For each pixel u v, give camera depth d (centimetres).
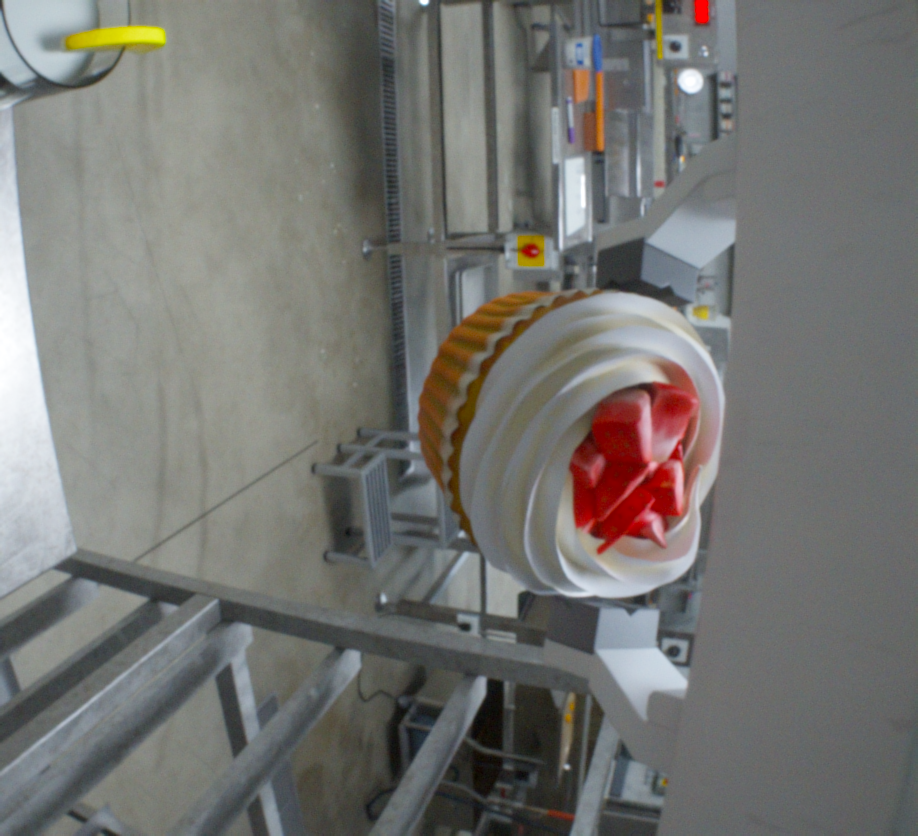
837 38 9.8
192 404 182.6
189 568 184.8
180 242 172.2
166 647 59.2
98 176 143.5
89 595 75.9
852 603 8.3
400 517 281.4
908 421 8.2
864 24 9.4
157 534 172.2
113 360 154.4
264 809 74.9
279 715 53.6
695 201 13.6
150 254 162.5
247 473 208.5
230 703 70.7
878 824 7.1
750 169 11.2
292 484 233.0
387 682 319.5
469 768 324.6
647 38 211.6
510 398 13.0
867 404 8.7
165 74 158.2
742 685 9.4
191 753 185.9
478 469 13.4
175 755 179.2
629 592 14.4
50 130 128.7
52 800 44.2
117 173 148.8
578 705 281.7
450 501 14.3
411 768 48.0
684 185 13.6
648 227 14.4
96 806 149.4
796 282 10.0
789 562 9.3
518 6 430.8
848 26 9.7
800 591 9.0
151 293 164.3
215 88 176.8
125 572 71.0
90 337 147.0
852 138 9.5
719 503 10.6
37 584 135.6
